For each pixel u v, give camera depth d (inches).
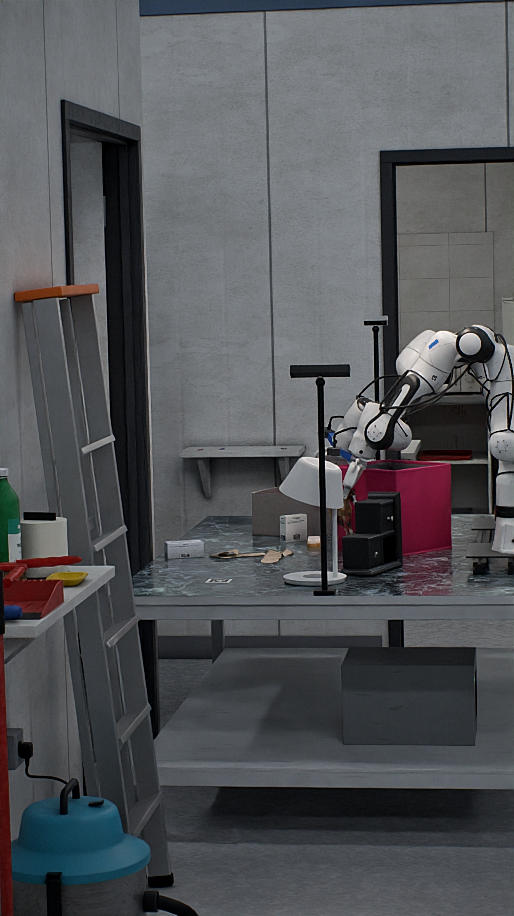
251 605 228.26
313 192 332.54
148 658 264.76
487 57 326.74
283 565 250.37
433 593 226.45
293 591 230.23
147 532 263.10
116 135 246.83
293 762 232.06
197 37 332.50
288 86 331.36
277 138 332.43
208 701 265.80
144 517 262.96
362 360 334.22
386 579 237.29
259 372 336.66
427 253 481.13
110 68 243.30
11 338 194.09
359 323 333.68
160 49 333.49
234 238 334.99
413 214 480.96
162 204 335.99
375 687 238.75
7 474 178.31
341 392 335.20
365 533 243.99
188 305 337.10
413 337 483.53
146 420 261.72
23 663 197.28
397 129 329.75
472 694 237.26
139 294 260.16
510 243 478.67
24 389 198.98
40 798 203.58
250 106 332.49
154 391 339.29
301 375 225.83
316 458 237.11
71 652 198.16
